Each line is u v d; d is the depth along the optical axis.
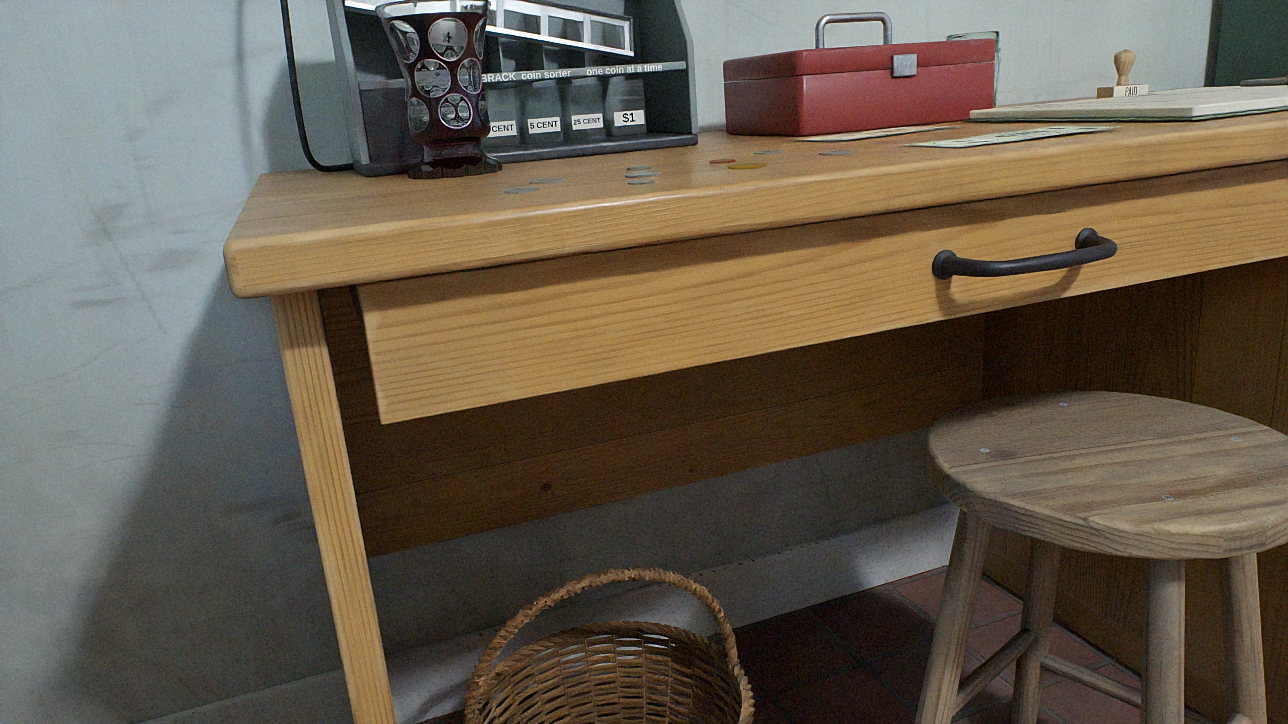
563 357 0.538
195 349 1.030
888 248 0.604
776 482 1.375
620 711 1.146
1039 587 0.998
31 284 0.956
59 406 0.994
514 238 0.484
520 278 0.516
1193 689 1.149
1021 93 1.368
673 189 0.517
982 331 1.383
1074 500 0.716
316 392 0.509
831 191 0.549
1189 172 0.691
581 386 0.547
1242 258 0.734
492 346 0.520
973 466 0.791
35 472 1.001
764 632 1.384
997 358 1.368
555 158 0.865
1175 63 1.466
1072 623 1.329
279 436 1.088
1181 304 1.060
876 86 0.940
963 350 1.378
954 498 0.780
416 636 1.217
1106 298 1.159
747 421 1.265
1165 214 0.691
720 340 0.574
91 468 1.020
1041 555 0.982
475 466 1.132
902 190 0.568
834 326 0.603
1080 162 0.615
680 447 1.235
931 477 0.825
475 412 1.115
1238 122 0.690
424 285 0.497
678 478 1.246
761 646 1.350
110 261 0.978
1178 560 0.707
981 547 0.836
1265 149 0.678
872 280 0.606
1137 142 0.631
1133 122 0.774
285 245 0.443
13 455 0.989
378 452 1.083
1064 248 0.661
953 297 0.635
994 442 0.839
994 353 1.372
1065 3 1.358
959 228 0.622
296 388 0.505
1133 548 0.677
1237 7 1.419
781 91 0.941
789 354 1.264
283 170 1.019
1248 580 0.828
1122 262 0.686
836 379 1.304
